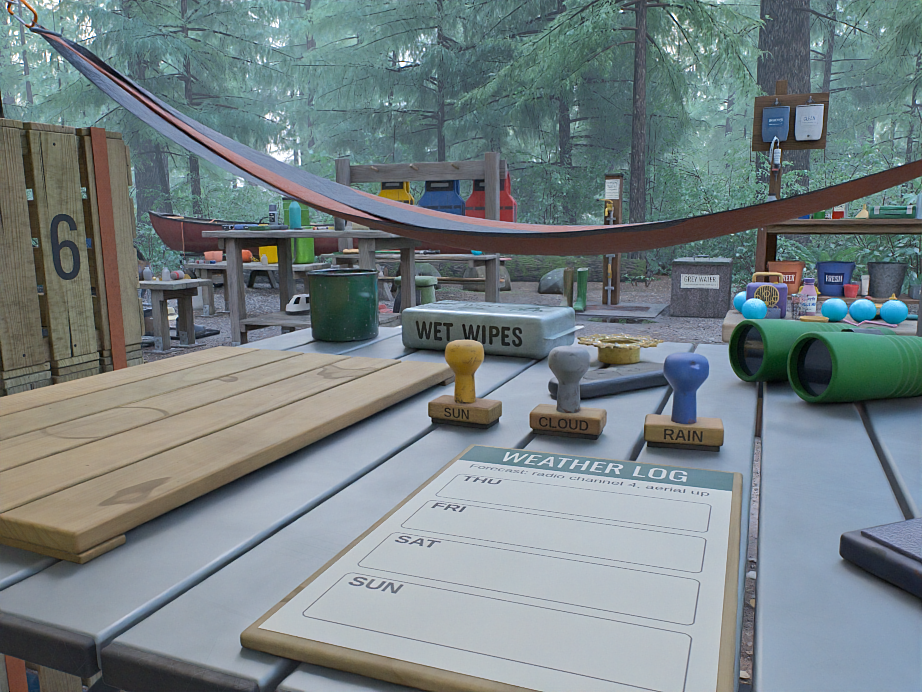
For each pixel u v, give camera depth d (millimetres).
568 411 496
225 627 271
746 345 652
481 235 1403
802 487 403
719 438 459
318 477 426
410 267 4686
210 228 8446
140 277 5004
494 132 12172
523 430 514
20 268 975
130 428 478
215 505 386
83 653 263
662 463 444
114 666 257
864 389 553
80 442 446
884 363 552
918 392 574
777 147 6046
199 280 4984
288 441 451
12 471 396
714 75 13420
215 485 395
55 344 1030
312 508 390
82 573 314
